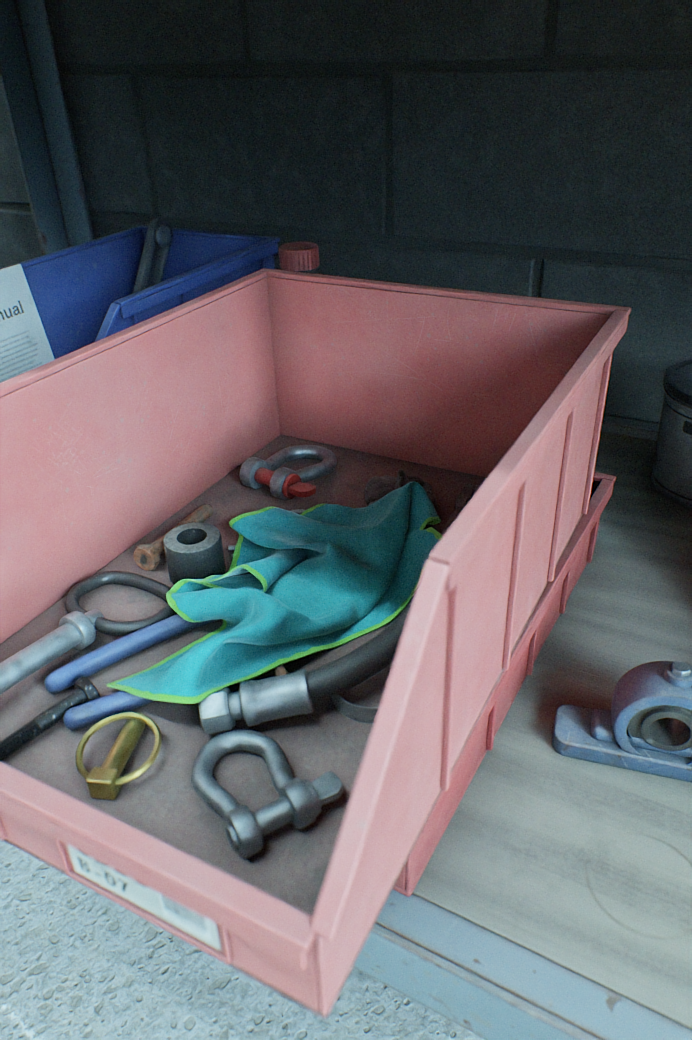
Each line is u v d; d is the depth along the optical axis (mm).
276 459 708
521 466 382
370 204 1029
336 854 292
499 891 452
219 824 399
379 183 1009
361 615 531
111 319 747
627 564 721
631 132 848
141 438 603
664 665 506
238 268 910
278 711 440
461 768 486
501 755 536
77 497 557
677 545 744
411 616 308
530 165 912
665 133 833
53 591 556
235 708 442
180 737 450
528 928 434
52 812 334
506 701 556
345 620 515
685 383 775
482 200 957
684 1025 392
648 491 832
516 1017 406
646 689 494
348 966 333
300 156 1045
